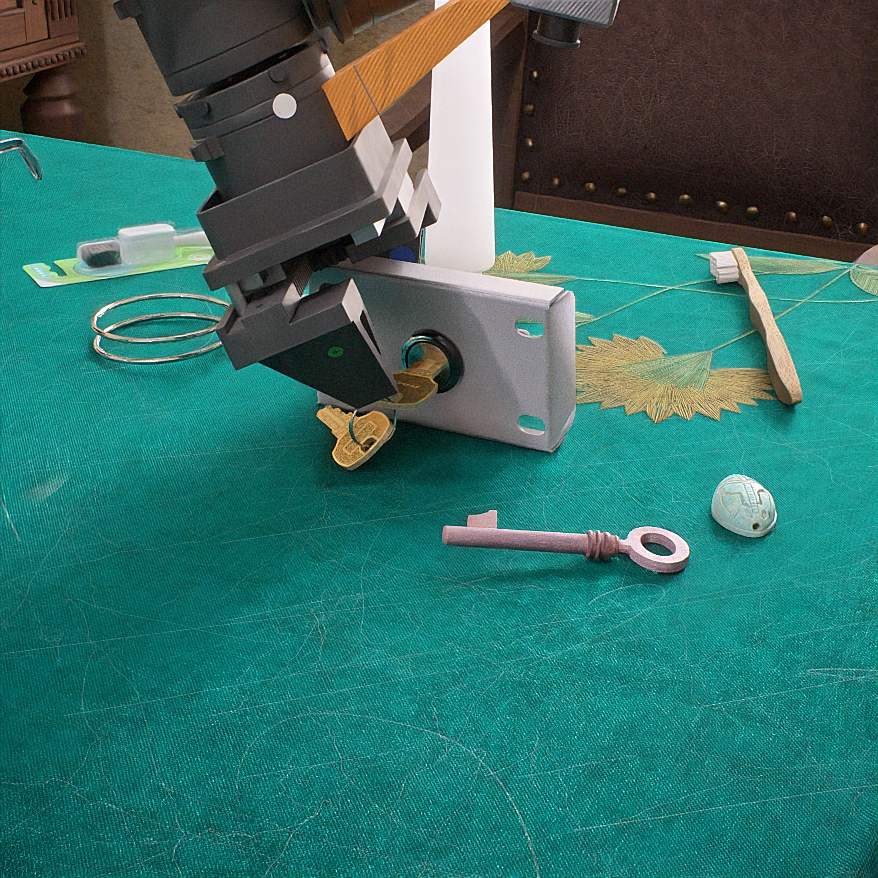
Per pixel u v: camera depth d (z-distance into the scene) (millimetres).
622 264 918
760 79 1538
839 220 1546
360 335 644
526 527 649
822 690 548
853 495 673
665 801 496
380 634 579
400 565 622
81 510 660
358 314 649
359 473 690
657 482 683
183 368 787
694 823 487
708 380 777
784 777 506
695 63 1561
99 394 760
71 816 489
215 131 656
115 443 714
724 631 581
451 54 819
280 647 571
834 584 610
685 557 619
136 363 784
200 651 569
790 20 1515
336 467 695
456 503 666
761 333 816
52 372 782
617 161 1617
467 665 562
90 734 526
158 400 754
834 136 1518
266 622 586
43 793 499
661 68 1575
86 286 885
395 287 705
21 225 976
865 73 1498
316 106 657
